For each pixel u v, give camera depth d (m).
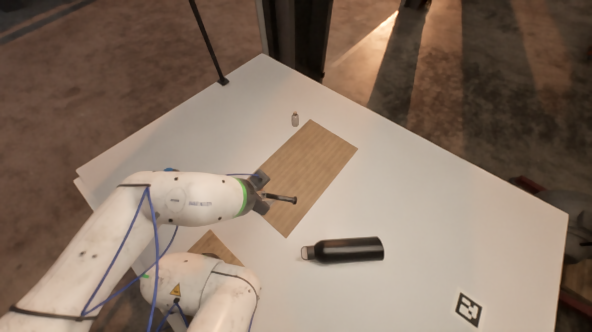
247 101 1.156
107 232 0.308
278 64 1.337
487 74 2.679
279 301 0.668
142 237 0.342
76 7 3.654
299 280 0.699
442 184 0.887
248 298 0.463
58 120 2.258
